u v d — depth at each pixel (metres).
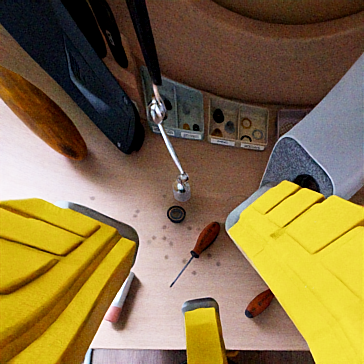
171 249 0.362
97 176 0.377
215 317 0.086
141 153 0.399
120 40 0.377
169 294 0.343
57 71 0.357
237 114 0.442
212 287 0.355
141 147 0.402
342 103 0.261
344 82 0.268
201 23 0.403
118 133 0.364
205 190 0.397
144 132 0.384
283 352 1.228
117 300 0.310
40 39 0.352
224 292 0.355
